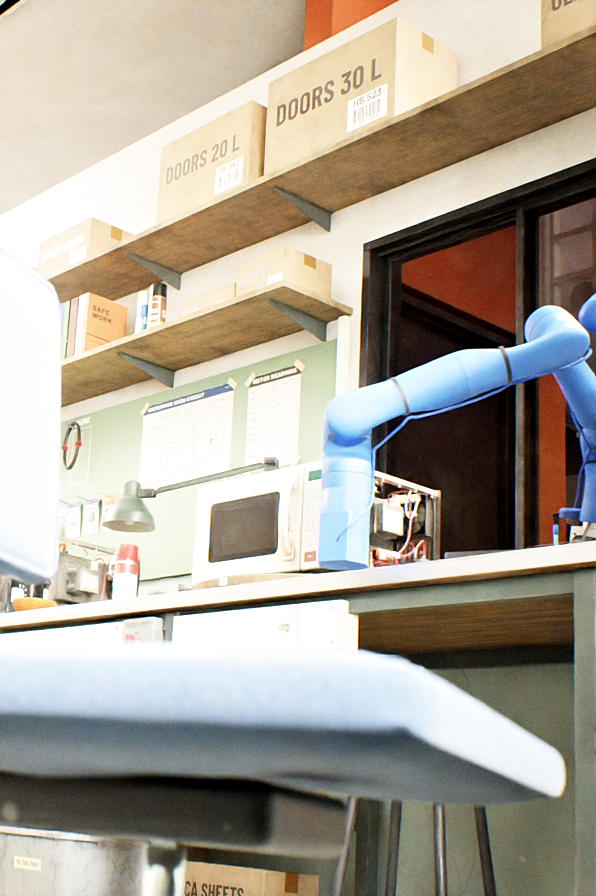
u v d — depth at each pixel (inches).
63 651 29.42
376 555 119.86
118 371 176.35
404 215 147.63
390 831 110.56
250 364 161.88
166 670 27.36
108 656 28.40
